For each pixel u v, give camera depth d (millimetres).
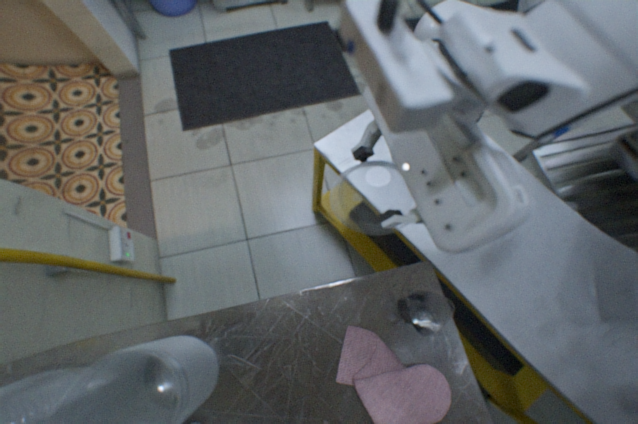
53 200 787
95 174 1463
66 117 1567
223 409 470
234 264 1333
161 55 1708
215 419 465
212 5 1841
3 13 1470
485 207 229
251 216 1405
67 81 1639
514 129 224
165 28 1775
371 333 502
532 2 476
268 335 507
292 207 1422
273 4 1848
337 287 534
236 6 1840
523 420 1000
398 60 153
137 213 1402
